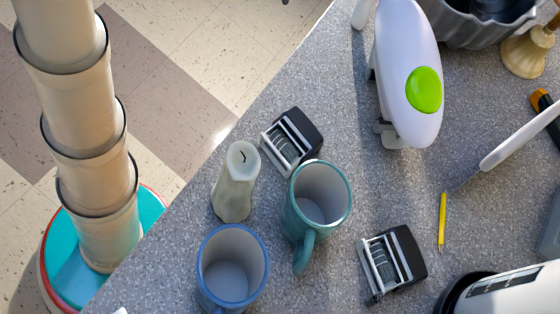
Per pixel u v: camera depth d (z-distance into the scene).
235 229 0.546
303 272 0.634
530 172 0.787
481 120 0.810
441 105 0.650
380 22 0.700
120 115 0.875
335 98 0.764
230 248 0.587
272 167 0.688
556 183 0.788
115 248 1.188
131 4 1.882
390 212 0.701
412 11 0.690
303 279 0.631
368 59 0.813
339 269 0.647
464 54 0.864
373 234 0.680
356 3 0.804
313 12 2.081
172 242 0.612
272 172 0.685
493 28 0.781
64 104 0.720
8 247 1.436
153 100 1.732
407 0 0.706
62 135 0.796
